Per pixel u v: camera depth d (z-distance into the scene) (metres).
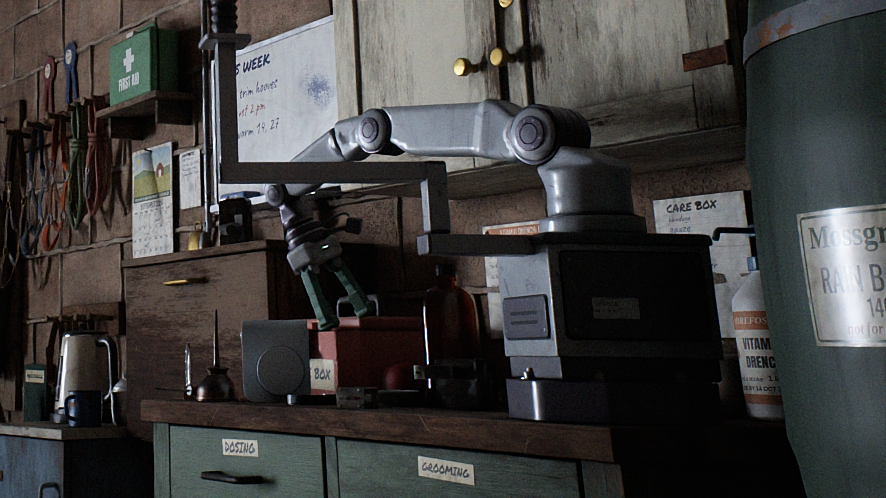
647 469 1.515
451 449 1.735
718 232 1.801
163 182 3.563
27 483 3.206
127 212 3.759
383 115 1.990
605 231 1.643
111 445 3.106
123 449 3.118
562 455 1.547
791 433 1.355
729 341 2.029
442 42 2.240
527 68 2.058
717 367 1.597
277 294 2.647
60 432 3.052
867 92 1.242
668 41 1.839
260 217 3.155
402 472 1.811
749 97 1.434
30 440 3.216
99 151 3.793
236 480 2.089
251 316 2.681
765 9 1.396
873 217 1.221
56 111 4.264
